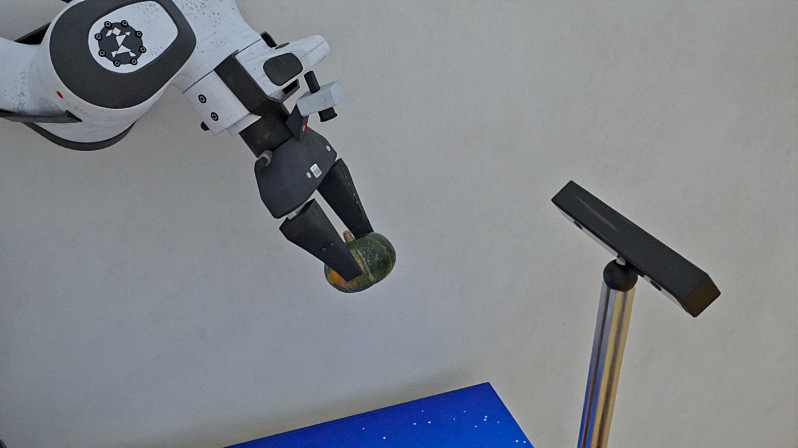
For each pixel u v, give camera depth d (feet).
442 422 3.006
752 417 4.263
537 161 2.941
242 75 1.902
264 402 3.089
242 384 3.009
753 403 4.200
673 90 2.984
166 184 2.508
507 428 2.971
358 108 2.595
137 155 2.431
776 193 3.450
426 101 2.664
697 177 3.248
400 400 3.328
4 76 1.935
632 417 3.914
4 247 2.438
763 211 3.480
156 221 2.560
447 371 3.333
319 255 2.052
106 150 2.391
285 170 1.961
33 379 2.702
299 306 2.915
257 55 1.962
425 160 2.779
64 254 2.513
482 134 2.803
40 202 2.405
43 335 2.631
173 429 3.008
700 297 1.572
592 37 2.752
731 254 3.552
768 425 4.355
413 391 3.327
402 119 2.668
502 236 3.065
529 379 3.527
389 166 2.743
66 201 2.429
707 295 1.577
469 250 3.046
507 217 3.027
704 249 3.478
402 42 2.530
